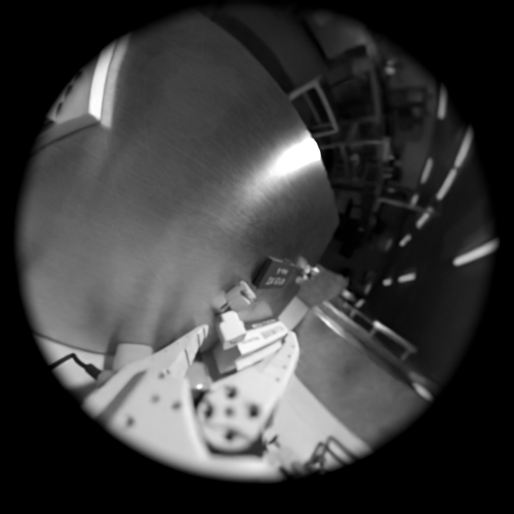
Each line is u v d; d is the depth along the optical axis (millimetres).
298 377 255
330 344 256
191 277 132
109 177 50
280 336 272
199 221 114
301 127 130
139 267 91
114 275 75
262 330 267
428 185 1461
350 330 277
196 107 65
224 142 94
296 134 131
